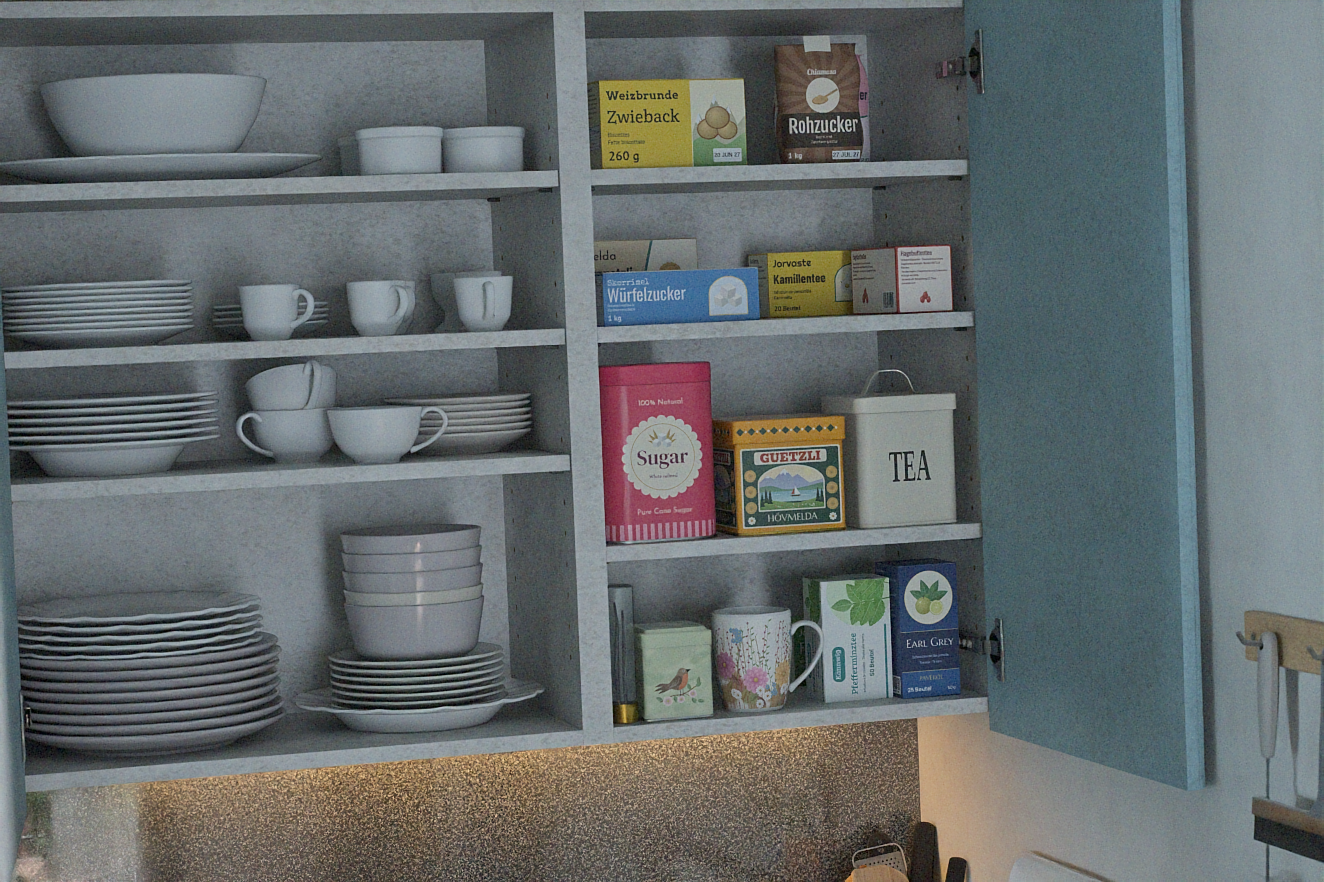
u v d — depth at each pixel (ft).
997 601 10.340
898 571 10.496
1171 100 8.980
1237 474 8.877
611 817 11.138
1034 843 10.460
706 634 10.236
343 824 10.851
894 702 10.443
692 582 11.213
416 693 10.114
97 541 10.582
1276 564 8.676
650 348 11.138
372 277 10.832
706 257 11.189
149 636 9.736
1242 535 8.867
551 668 10.440
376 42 10.810
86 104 9.798
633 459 10.155
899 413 10.429
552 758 11.066
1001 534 10.279
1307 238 8.406
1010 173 10.057
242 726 9.874
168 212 10.617
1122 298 9.313
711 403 11.212
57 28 9.858
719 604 11.246
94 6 9.540
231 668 9.869
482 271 10.415
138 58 10.571
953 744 11.135
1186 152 9.087
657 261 10.782
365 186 9.819
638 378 10.150
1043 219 9.829
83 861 10.590
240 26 10.038
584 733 10.075
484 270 10.949
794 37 11.261
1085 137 9.502
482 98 10.927
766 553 11.292
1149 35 9.052
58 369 10.525
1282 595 8.651
